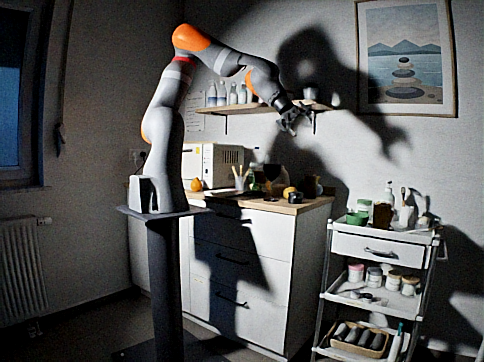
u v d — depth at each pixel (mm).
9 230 1274
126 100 1939
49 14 1442
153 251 1236
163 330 1284
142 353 1426
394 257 1055
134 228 1986
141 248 1958
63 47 1503
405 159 1390
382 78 1404
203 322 1759
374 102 1447
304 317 1505
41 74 1502
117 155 1938
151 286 1276
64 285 1672
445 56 1190
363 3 1396
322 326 1736
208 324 1734
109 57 1775
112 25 1743
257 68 1151
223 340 1627
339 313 1673
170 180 1196
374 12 1370
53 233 1603
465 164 1207
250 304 1431
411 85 1318
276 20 1745
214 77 2093
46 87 1466
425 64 1258
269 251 1337
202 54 1185
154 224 1217
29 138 1513
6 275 1258
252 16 1848
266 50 1814
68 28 1482
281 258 1302
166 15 2096
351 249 1161
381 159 1467
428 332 1348
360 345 1265
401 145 1396
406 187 1400
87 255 1807
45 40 1468
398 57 1336
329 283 1702
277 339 1351
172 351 1306
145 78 2041
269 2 1758
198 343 1566
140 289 2182
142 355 1409
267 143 1880
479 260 1184
